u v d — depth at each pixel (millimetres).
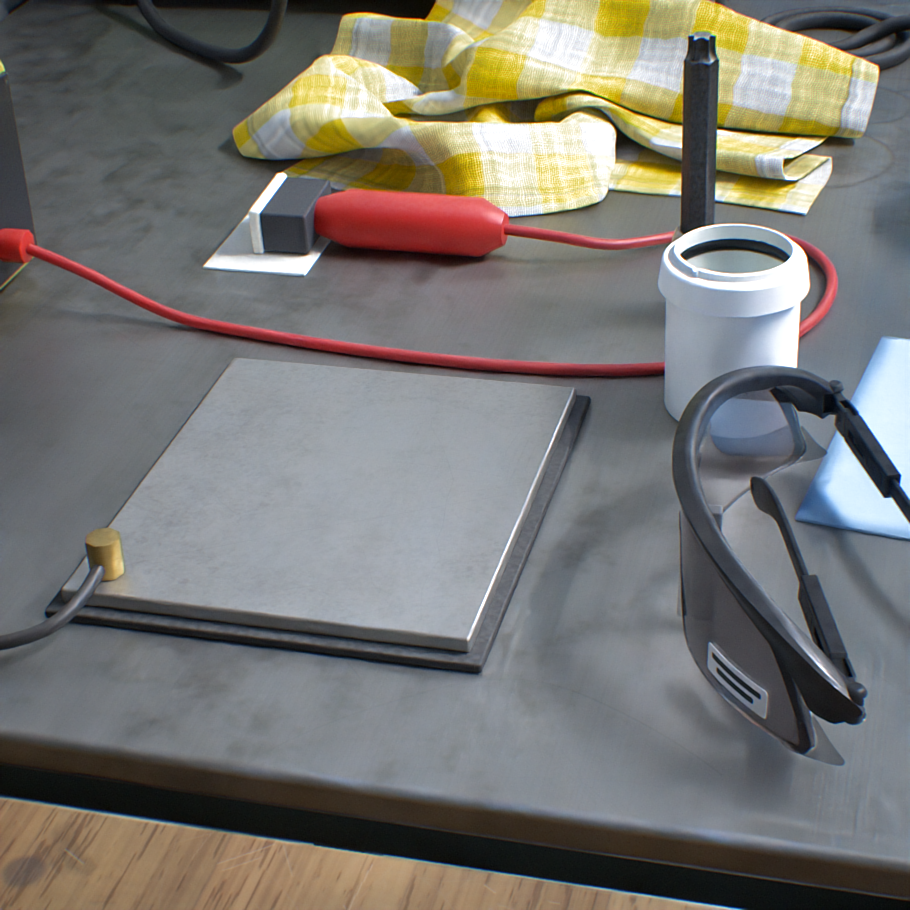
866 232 708
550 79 789
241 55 880
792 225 716
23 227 690
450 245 697
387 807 457
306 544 532
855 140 784
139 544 536
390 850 507
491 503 546
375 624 498
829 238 705
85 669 501
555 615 512
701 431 505
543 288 681
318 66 802
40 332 670
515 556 531
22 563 545
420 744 468
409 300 678
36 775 528
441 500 549
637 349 638
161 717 482
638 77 787
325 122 763
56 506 571
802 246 693
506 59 793
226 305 681
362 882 428
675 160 769
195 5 979
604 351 638
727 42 782
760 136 783
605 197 747
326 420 591
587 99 782
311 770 462
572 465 577
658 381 619
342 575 518
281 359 644
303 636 504
